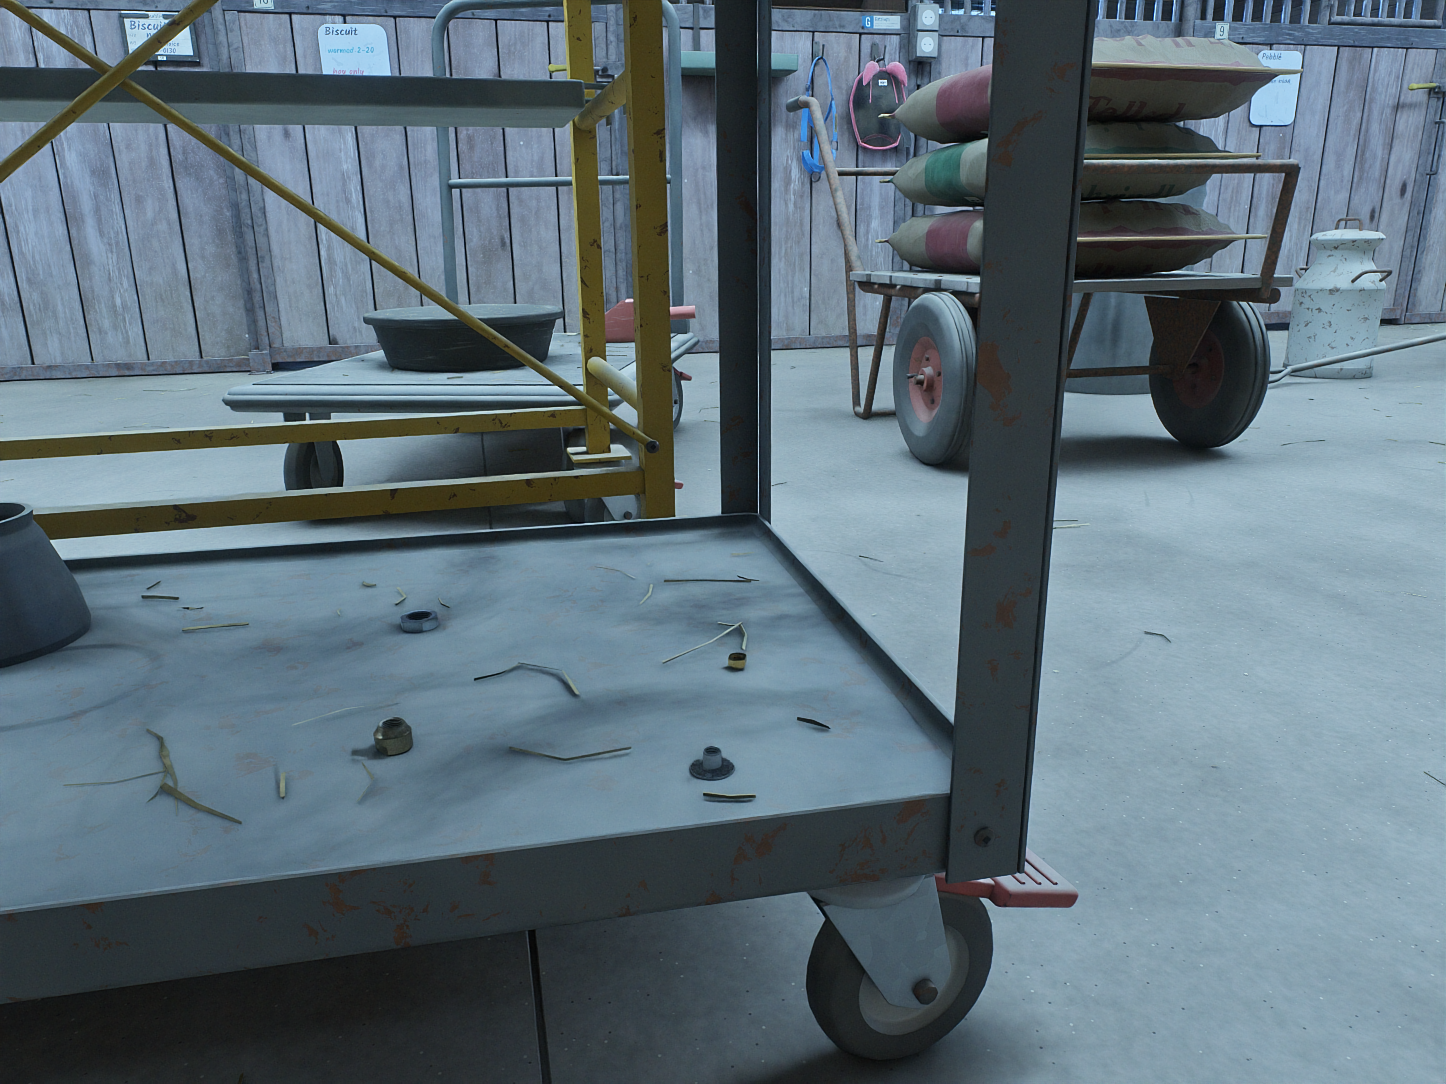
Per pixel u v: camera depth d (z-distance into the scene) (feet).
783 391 9.722
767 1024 1.905
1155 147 5.759
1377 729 2.990
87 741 1.798
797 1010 1.938
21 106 3.226
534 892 1.408
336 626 2.320
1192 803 2.618
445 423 4.420
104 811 1.574
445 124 3.898
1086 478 6.096
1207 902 2.232
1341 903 2.221
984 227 1.262
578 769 1.677
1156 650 3.578
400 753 1.736
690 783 1.628
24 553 2.172
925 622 3.870
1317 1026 1.880
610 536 2.973
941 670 3.441
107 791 1.631
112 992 2.013
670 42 7.120
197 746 1.774
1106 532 4.993
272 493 3.085
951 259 6.865
